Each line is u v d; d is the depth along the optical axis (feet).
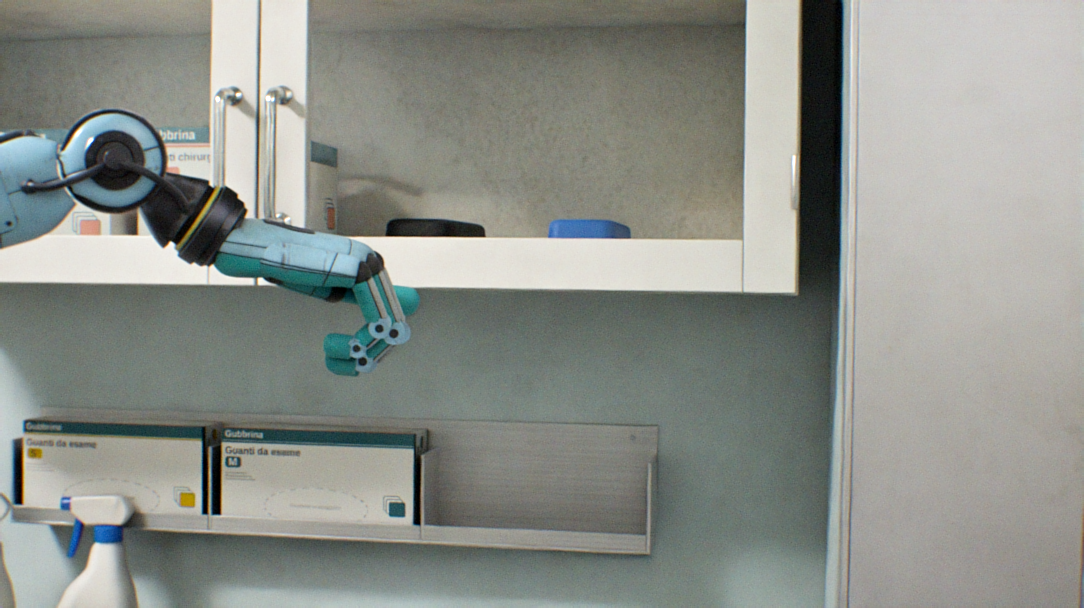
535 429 5.780
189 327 6.037
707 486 5.680
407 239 4.750
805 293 5.596
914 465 3.385
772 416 5.630
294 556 5.981
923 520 3.384
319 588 5.966
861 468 3.406
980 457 3.358
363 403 5.914
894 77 3.371
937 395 3.372
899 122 3.372
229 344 6.008
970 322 3.355
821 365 5.592
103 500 5.732
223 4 4.841
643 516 5.713
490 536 5.573
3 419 6.197
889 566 3.400
